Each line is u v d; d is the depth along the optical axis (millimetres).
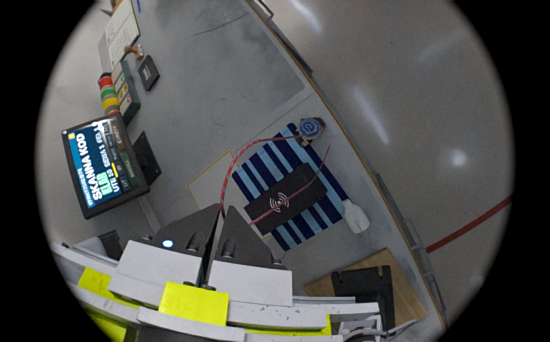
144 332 68
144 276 89
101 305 70
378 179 964
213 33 506
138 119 660
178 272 96
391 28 1067
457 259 1041
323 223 446
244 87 487
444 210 1068
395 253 395
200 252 111
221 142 529
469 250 1005
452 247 1055
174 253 103
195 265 101
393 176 1179
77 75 638
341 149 420
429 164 1086
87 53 716
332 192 432
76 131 470
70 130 461
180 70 561
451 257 1059
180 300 76
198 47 529
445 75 983
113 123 538
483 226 961
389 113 1149
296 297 113
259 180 494
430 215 1106
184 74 556
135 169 531
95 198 445
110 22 705
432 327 364
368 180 405
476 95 918
